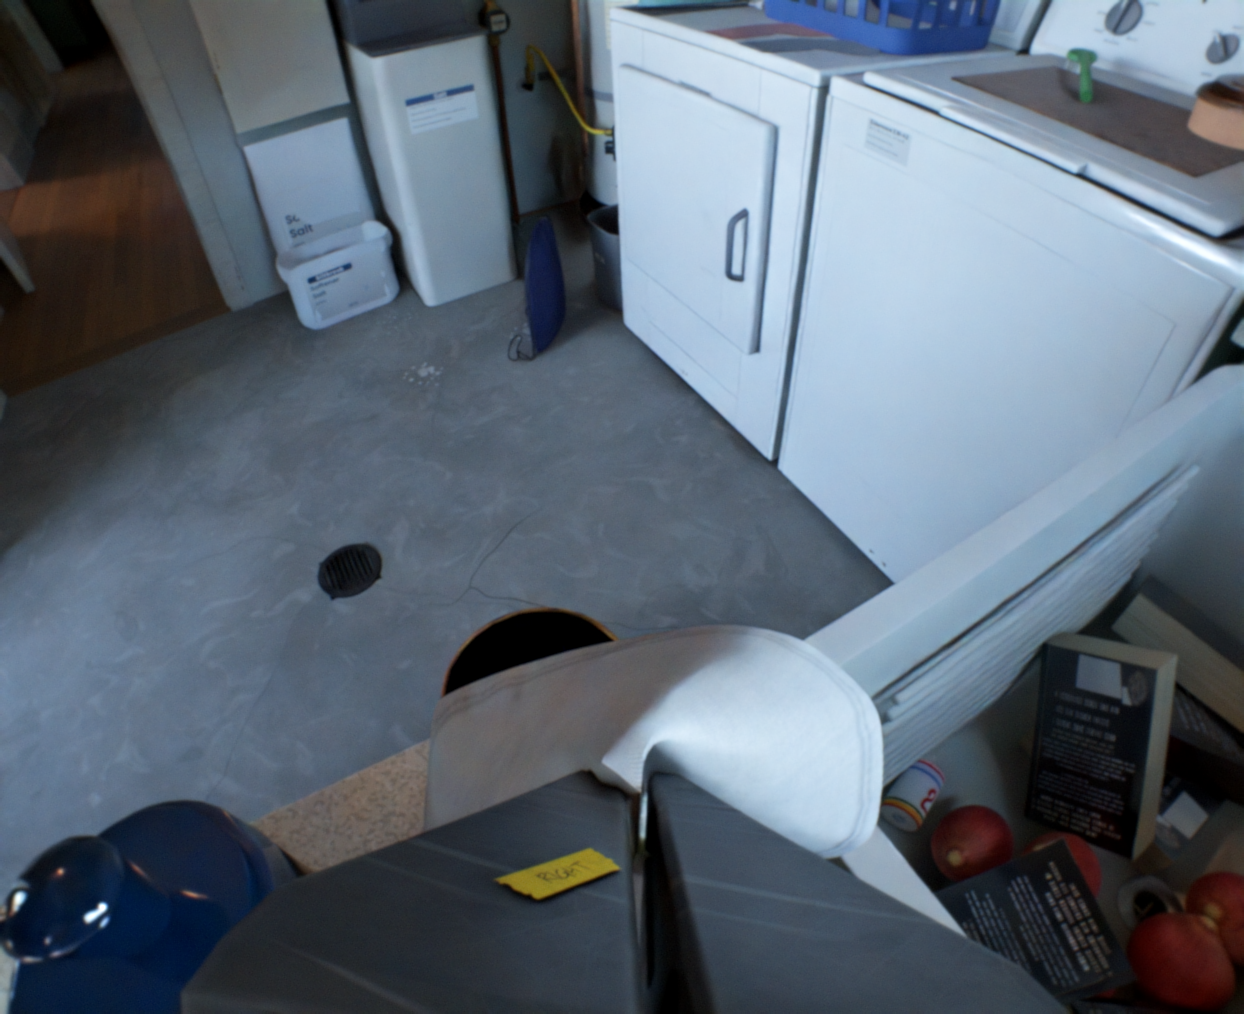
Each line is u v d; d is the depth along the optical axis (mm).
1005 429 1029
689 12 1377
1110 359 821
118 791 1176
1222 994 451
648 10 1385
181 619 1446
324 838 287
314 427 1867
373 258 2146
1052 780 572
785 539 1571
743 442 1782
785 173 1219
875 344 1212
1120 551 556
